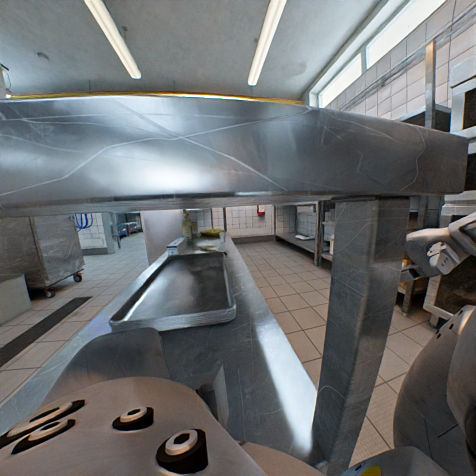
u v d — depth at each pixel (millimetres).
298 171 65
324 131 64
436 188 82
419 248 251
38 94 2049
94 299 1368
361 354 122
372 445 423
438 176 81
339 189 70
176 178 56
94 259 2616
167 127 53
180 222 1934
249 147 59
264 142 60
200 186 58
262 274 1826
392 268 112
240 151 59
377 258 107
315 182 67
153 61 1992
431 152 78
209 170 58
